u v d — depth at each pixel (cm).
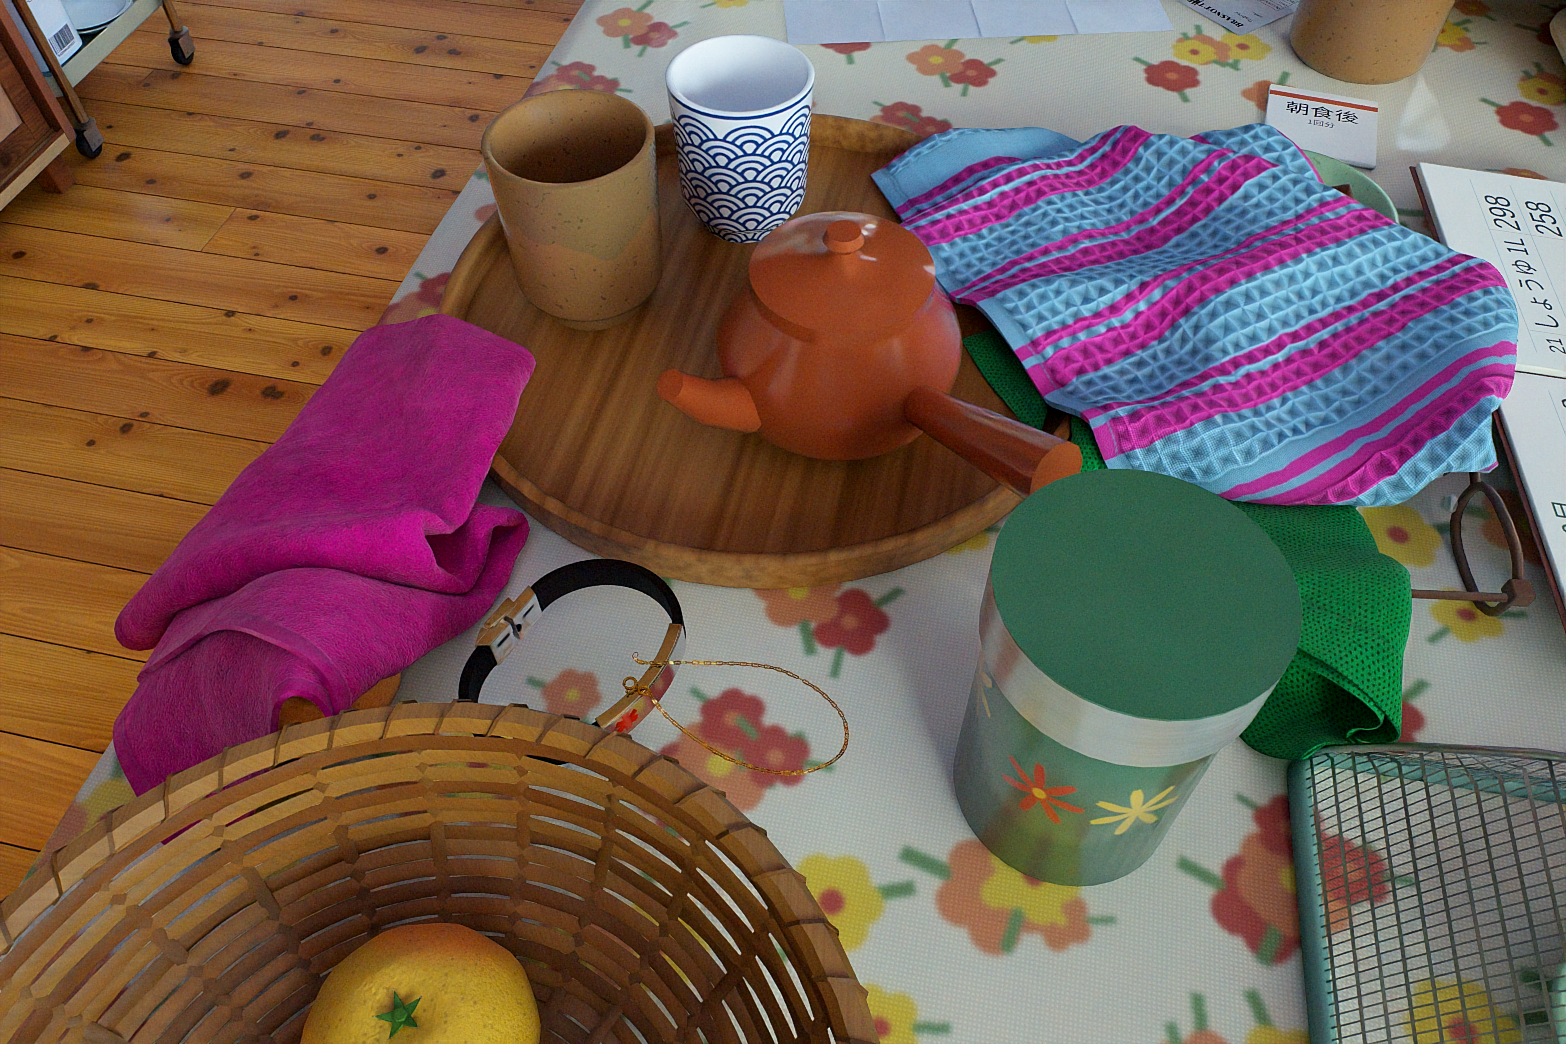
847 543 45.8
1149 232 54.2
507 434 49.4
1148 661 29.3
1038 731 31.6
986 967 36.4
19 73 164.2
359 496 46.0
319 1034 30.6
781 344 43.6
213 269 165.3
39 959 31.1
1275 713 41.5
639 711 38.5
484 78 195.7
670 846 33.6
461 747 34.4
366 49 201.6
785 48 53.9
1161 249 53.3
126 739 40.2
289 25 206.7
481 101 191.4
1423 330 47.4
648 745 41.2
